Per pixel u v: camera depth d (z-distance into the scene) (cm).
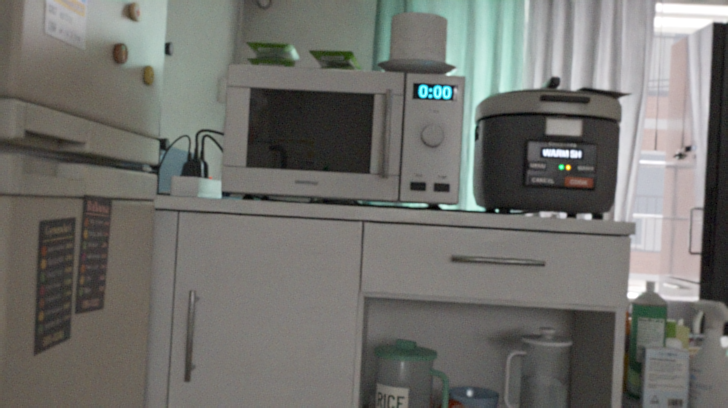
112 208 118.7
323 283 146.5
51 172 106.4
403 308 180.3
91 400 114.5
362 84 146.7
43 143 103.6
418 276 145.9
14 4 87.3
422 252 145.9
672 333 156.8
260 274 147.0
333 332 146.3
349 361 146.2
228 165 147.5
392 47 149.4
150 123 134.4
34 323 94.8
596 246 144.7
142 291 135.1
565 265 144.9
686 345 159.9
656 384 144.7
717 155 378.1
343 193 146.6
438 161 146.0
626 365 157.0
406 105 146.4
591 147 141.7
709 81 376.6
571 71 430.5
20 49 87.9
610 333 149.4
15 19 87.4
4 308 87.5
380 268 146.2
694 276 381.7
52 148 106.3
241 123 147.5
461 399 165.1
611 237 144.6
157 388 147.5
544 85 157.3
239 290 147.1
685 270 393.9
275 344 146.7
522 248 145.2
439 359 179.9
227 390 147.0
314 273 146.6
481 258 141.2
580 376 170.8
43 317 96.9
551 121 141.7
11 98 87.7
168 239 147.8
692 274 384.4
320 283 146.6
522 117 144.2
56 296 100.3
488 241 145.5
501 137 147.1
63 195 101.3
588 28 435.7
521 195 144.1
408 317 180.2
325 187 146.8
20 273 90.6
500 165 146.9
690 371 148.5
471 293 145.5
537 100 143.0
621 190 431.7
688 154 398.6
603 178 144.2
